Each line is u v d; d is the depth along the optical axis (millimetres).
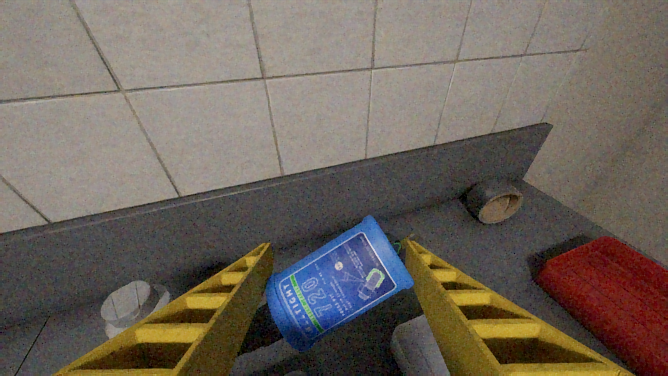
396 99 385
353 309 106
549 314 371
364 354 330
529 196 599
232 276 95
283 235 452
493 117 492
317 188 414
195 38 254
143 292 248
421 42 345
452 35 355
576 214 547
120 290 249
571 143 679
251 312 97
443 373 310
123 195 322
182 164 326
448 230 510
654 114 759
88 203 312
